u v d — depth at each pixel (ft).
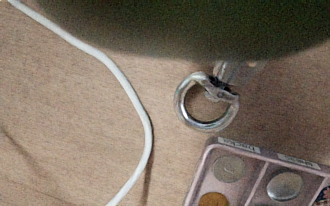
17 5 0.611
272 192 0.697
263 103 0.635
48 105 0.716
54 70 0.677
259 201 0.719
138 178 0.759
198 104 0.658
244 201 0.694
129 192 0.781
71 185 0.804
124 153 0.735
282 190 0.692
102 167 0.762
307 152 0.664
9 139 0.778
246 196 0.691
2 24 0.652
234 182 0.707
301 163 0.634
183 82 0.595
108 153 0.743
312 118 0.631
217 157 0.687
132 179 0.680
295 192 0.685
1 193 0.776
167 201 0.774
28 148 0.778
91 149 0.746
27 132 0.758
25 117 0.741
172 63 0.632
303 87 0.608
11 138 0.775
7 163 0.813
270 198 0.711
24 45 0.664
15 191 0.801
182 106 0.613
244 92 0.632
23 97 0.718
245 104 0.642
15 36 0.659
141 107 0.665
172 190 0.758
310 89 0.607
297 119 0.637
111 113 0.698
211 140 0.651
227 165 0.689
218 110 0.657
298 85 0.608
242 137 0.673
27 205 0.769
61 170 0.789
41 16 0.619
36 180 0.819
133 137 0.714
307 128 0.641
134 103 0.661
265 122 0.651
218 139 0.648
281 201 0.688
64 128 0.734
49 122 0.734
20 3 0.613
